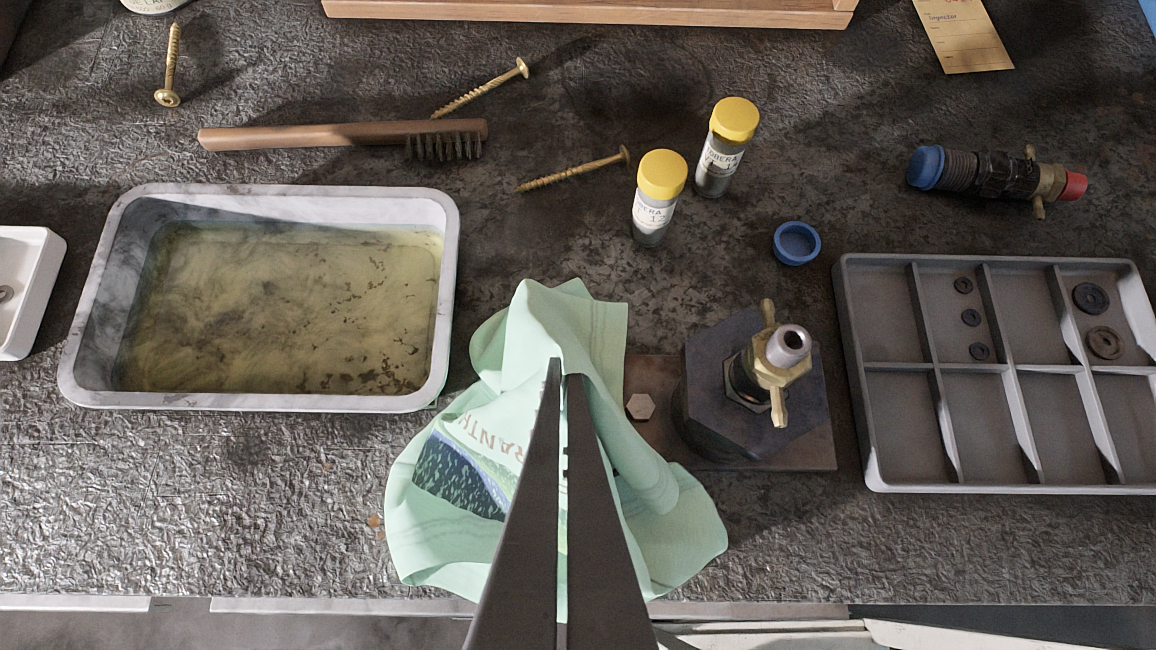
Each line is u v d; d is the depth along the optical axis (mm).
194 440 318
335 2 415
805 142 395
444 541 282
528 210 372
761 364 236
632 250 364
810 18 423
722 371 272
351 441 319
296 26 423
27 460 312
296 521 304
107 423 320
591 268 359
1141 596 299
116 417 321
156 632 1086
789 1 422
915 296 346
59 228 362
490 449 244
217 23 423
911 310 349
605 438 232
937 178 364
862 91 412
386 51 417
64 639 1079
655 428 317
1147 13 440
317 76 407
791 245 365
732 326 280
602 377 313
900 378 333
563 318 282
